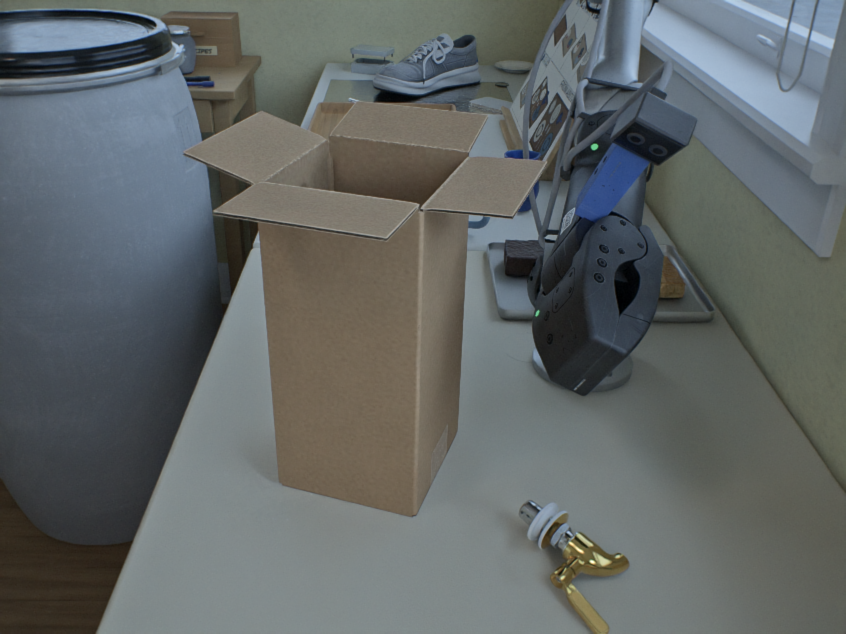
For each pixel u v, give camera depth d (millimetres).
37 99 1237
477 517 694
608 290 585
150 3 2179
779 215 851
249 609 605
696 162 1139
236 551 656
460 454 768
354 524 685
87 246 1332
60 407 1454
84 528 1626
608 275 591
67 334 1389
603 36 815
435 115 710
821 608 616
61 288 1348
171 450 767
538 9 2193
